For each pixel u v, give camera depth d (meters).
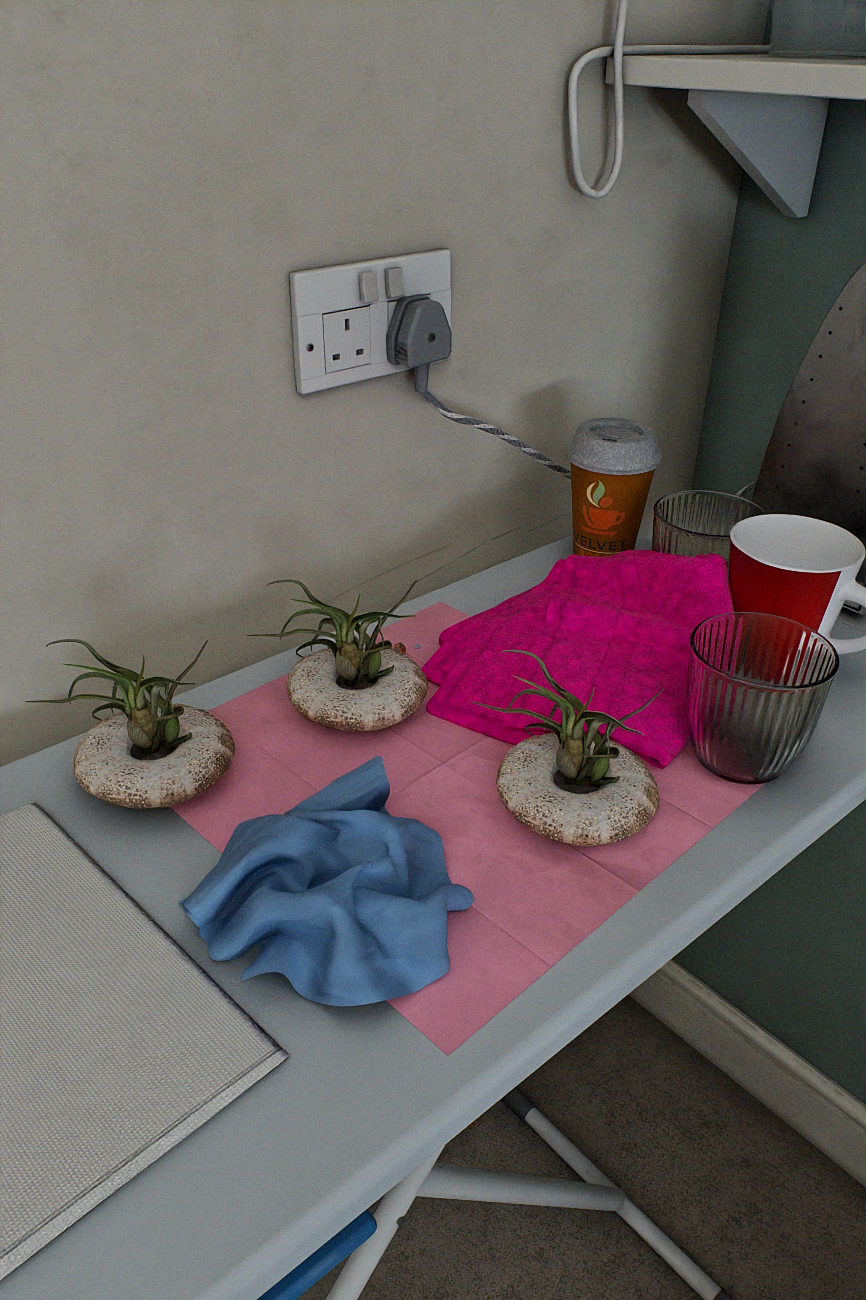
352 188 0.701
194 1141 0.423
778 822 0.596
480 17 0.711
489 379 0.867
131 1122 0.425
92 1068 0.447
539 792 0.568
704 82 0.744
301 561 0.812
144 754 0.608
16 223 0.568
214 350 0.683
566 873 0.558
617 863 0.565
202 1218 0.396
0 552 0.642
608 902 0.540
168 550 0.725
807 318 0.977
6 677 0.682
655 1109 1.403
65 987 0.484
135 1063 0.449
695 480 1.146
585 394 0.960
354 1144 0.422
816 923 1.238
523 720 0.652
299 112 0.652
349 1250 0.439
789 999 1.320
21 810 0.591
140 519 0.699
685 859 0.569
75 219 0.588
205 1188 0.406
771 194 0.902
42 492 0.644
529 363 0.891
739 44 0.899
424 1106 0.437
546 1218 1.273
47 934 0.512
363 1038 0.466
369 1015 0.477
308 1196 0.403
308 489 0.786
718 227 0.987
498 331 0.850
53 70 0.549
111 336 0.631
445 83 0.715
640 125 0.859
